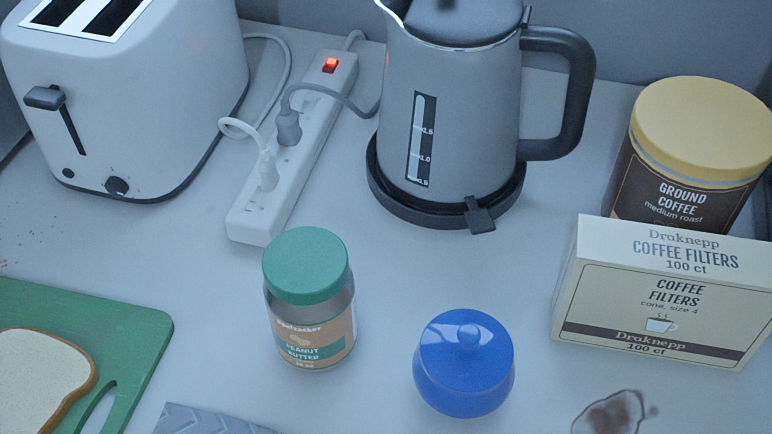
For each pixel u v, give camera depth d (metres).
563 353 0.656
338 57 0.890
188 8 0.713
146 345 0.651
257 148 0.834
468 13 0.623
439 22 0.617
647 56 0.921
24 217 0.766
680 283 0.566
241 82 0.864
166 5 0.691
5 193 0.789
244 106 0.882
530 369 0.646
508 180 0.755
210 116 0.800
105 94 0.656
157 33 0.672
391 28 0.653
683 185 0.623
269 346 0.662
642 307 0.600
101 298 0.685
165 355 0.657
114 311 0.675
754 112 0.644
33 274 0.717
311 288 0.550
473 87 0.637
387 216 0.765
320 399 0.628
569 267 0.602
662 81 0.673
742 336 0.602
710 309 0.583
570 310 0.624
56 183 0.799
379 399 0.627
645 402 0.624
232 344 0.664
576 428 0.609
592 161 0.817
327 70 0.869
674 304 0.588
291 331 0.585
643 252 0.571
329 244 0.578
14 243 0.743
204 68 0.764
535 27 0.639
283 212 0.740
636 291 0.585
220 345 0.663
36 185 0.797
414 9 0.633
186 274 0.716
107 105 0.665
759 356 0.653
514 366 0.599
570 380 0.638
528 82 0.910
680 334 0.618
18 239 0.746
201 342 0.665
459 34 0.608
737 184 0.616
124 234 0.750
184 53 0.718
